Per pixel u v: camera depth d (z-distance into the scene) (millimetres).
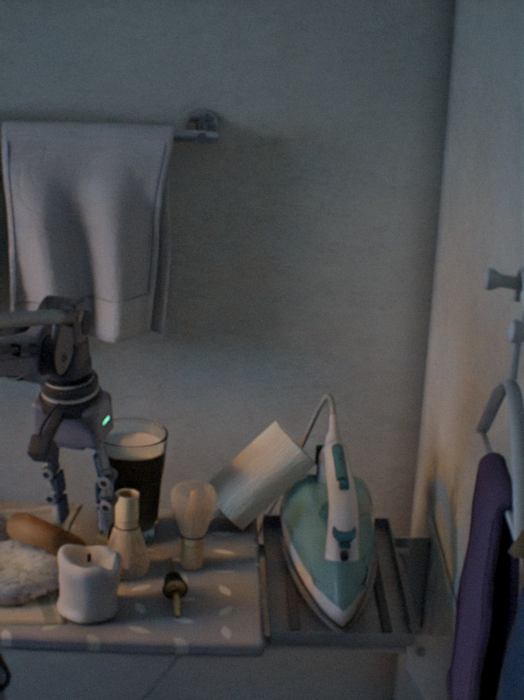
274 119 2232
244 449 2193
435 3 2182
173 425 2383
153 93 2215
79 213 2187
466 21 2093
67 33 2182
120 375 2354
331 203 2275
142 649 1932
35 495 2415
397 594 2079
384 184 2268
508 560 1536
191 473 2410
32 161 2156
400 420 2390
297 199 2272
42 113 2219
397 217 2285
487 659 1622
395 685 2536
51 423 1820
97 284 2215
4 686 1648
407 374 2366
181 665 2522
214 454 2400
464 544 1991
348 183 2266
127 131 2153
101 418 1850
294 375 2362
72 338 1731
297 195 2270
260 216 2279
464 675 1596
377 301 2327
